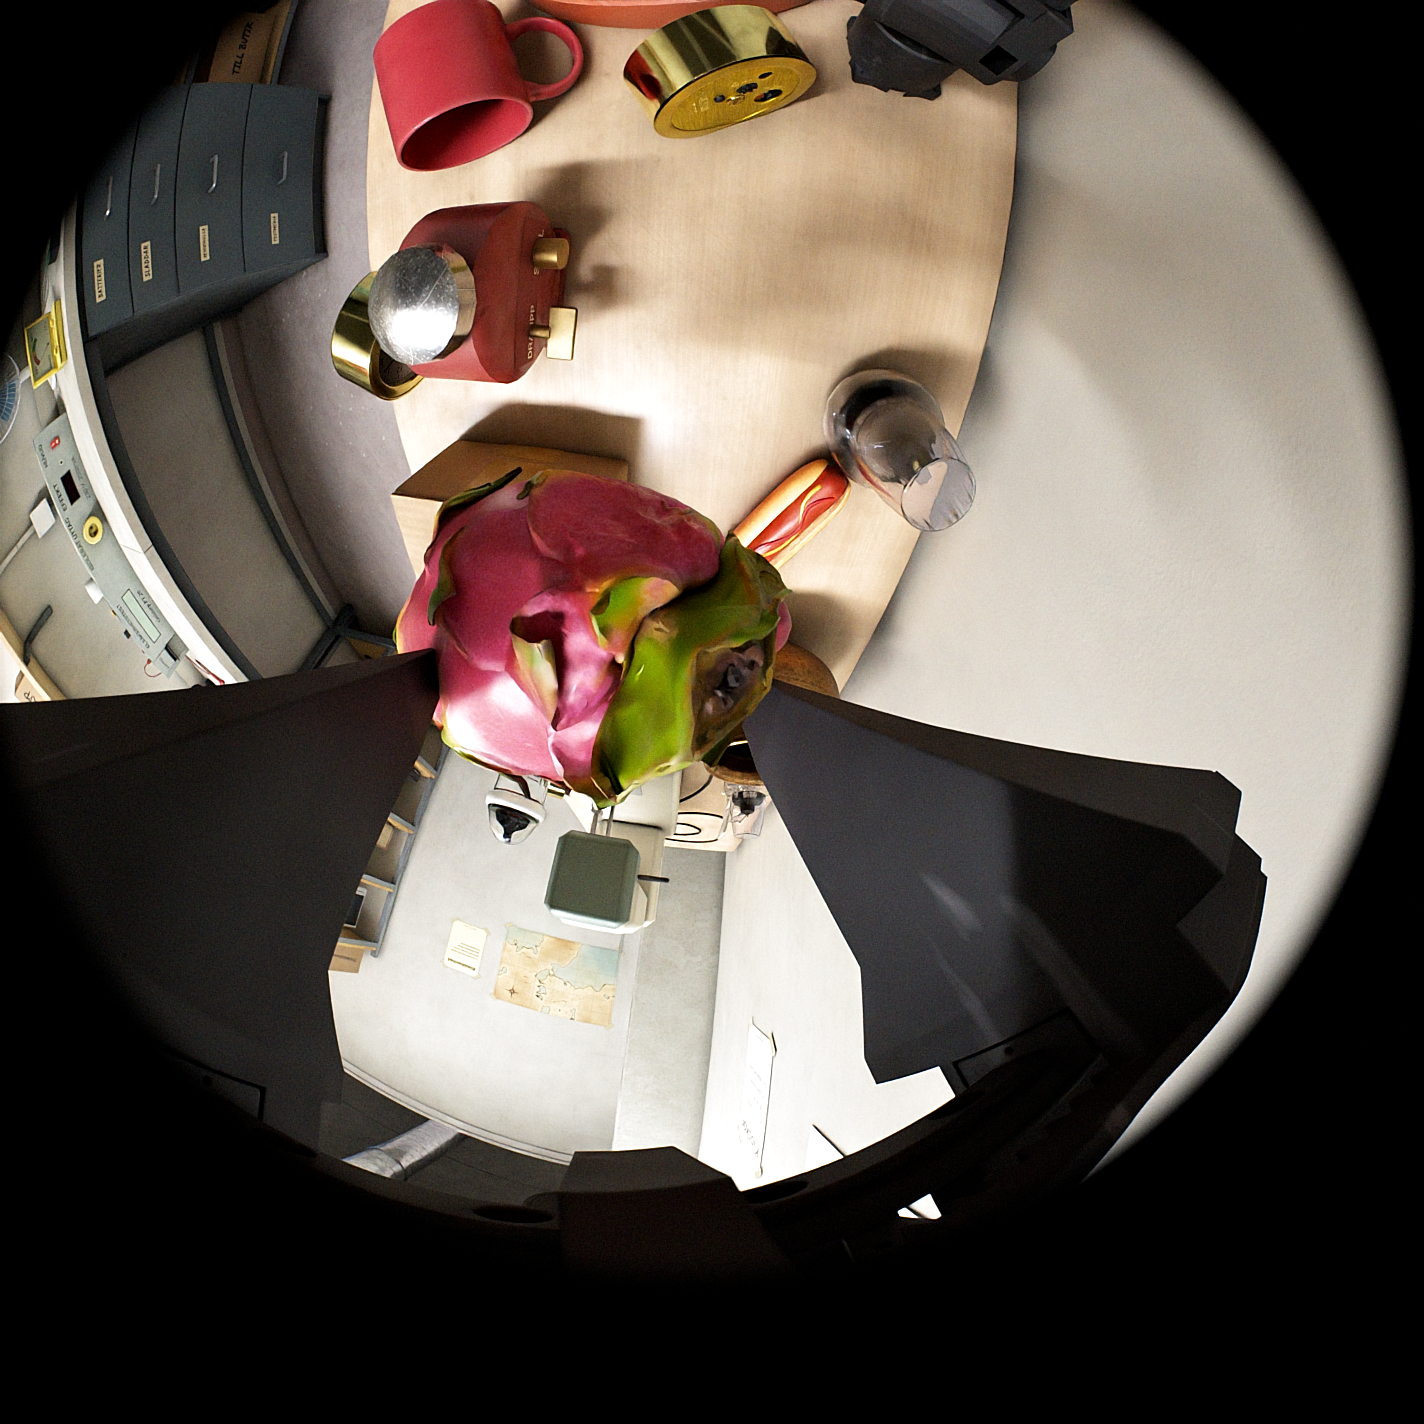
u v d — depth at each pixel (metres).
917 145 0.127
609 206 0.177
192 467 0.729
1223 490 0.059
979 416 0.237
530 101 0.113
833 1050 0.208
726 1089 0.430
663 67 0.080
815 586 0.356
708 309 0.219
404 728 0.051
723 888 1.198
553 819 2.017
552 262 0.157
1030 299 0.159
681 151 0.152
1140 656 0.101
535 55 0.096
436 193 0.160
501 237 0.123
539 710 0.057
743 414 0.263
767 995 0.452
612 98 0.126
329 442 1.134
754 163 0.155
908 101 0.106
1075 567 0.149
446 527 0.078
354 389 1.002
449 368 0.160
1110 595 0.123
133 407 0.374
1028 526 0.189
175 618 0.494
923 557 0.322
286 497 1.290
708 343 0.234
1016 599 0.197
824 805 0.052
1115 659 0.116
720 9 0.053
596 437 0.283
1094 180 0.070
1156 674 0.090
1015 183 0.130
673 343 0.235
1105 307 0.103
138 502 0.313
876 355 0.225
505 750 0.067
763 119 0.134
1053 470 0.165
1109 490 0.124
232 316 0.701
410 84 0.064
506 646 0.055
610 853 0.395
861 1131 0.090
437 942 1.305
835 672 0.434
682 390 0.256
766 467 0.287
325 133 0.373
